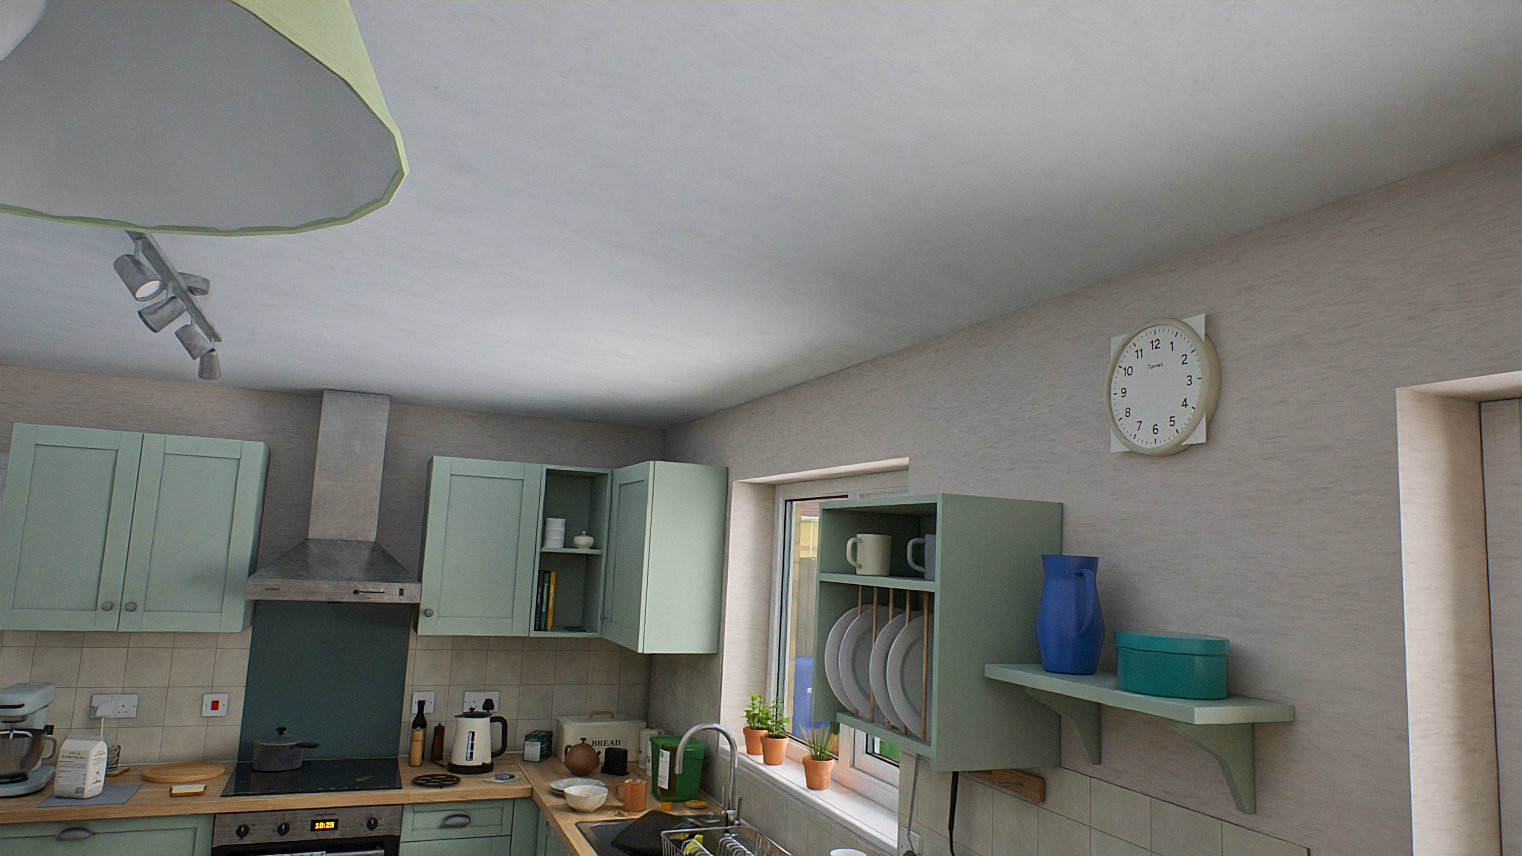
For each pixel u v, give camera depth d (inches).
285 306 97.63
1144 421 68.83
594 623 163.87
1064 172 55.23
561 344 109.65
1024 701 73.90
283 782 138.06
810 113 49.41
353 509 151.43
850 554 87.91
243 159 19.15
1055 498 78.24
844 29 41.40
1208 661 57.63
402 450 164.26
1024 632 74.55
